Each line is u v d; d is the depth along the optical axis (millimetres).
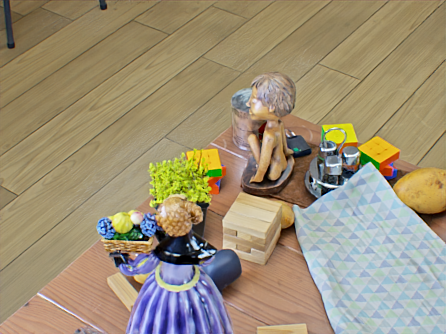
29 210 2793
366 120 3122
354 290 1527
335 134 1748
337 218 1657
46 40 3505
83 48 3461
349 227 1640
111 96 3230
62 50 3452
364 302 1508
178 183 1530
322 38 3506
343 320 1459
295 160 1779
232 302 1514
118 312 1499
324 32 3538
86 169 2936
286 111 1643
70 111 3166
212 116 3141
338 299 1499
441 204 1630
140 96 3229
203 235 1607
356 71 3341
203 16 3628
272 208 1572
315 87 3266
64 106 3188
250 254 1575
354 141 1732
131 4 3701
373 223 1643
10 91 3257
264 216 1557
